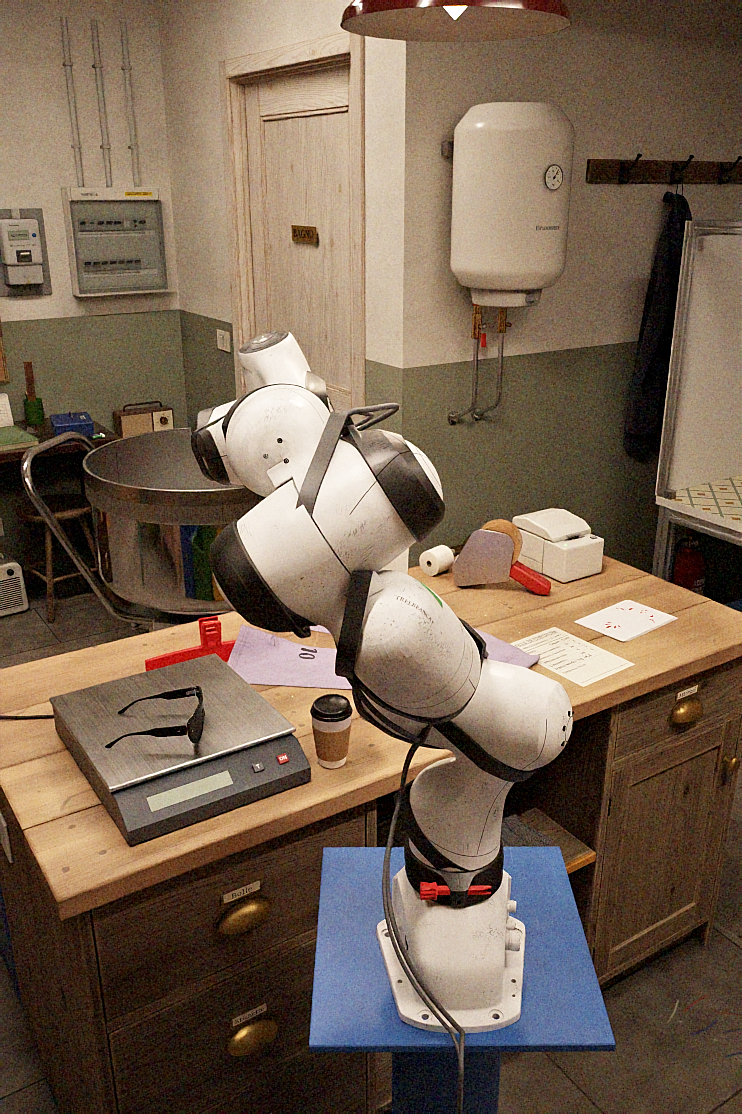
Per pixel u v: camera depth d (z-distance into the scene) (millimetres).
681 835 2102
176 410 4511
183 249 4195
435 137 2780
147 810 1346
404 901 1145
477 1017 1075
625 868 2018
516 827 1992
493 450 3277
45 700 1712
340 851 1356
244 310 3840
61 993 1543
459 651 889
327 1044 1052
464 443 3197
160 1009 1422
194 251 4101
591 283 3288
